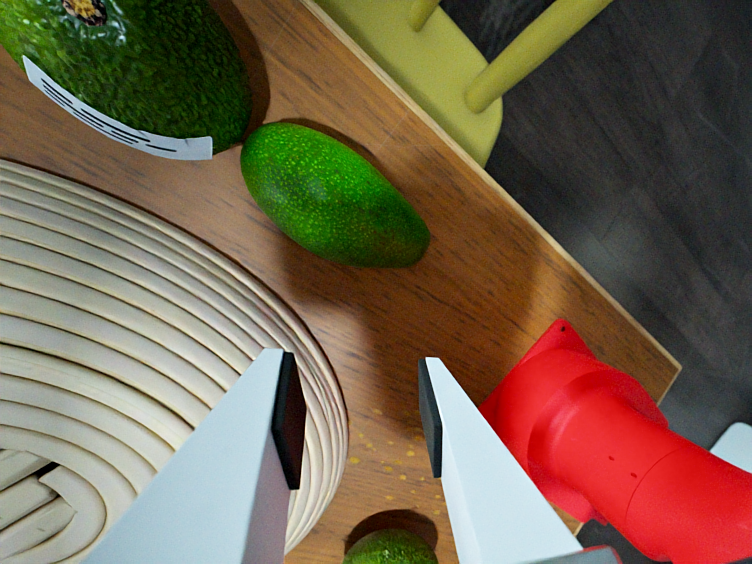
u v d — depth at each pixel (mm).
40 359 151
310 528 282
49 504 170
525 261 310
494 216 285
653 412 357
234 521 62
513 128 872
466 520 78
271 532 73
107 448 171
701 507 205
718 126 1143
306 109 213
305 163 182
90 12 118
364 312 266
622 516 248
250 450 72
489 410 341
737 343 1606
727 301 1470
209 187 206
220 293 203
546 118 898
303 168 182
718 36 1032
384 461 317
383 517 336
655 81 994
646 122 1025
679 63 1007
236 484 66
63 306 156
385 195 210
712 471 222
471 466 86
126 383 169
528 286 320
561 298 340
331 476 270
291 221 193
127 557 54
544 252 315
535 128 895
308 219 192
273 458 80
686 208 1202
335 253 210
